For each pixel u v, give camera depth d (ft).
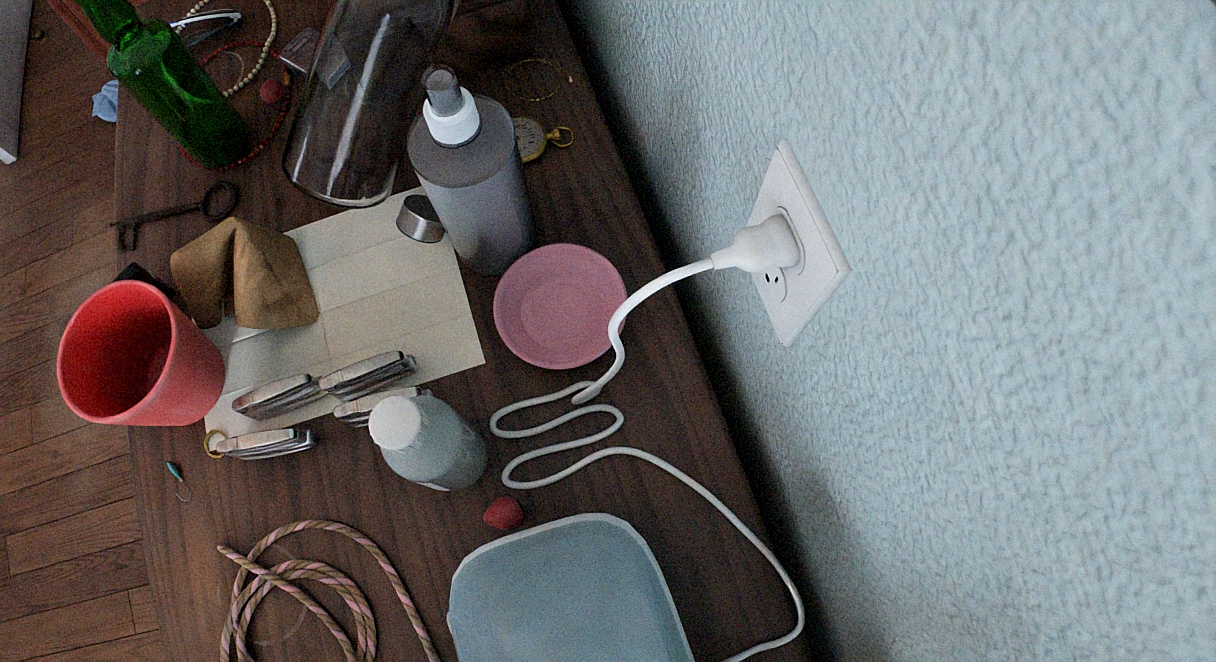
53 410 4.634
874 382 0.969
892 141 0.725
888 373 0.916
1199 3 0.318
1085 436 0.547
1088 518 0.565
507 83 1.965
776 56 0.935
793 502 1.590
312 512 1.563
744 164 1.216
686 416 1.650
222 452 1.473
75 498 4.413
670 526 1.565
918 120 0.663
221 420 1.632
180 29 2.058
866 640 1.328
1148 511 0.483
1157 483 0.468
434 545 1.544
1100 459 0.533
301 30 2.050
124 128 1.937
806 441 1.362
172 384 1.387
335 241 1.796
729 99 1.176
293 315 1.685
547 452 1.606
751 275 1.386
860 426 1.067
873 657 1.311
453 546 1.545
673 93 1.497
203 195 1.826
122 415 1.316
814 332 1.145
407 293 1.748
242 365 1.680
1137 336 0.458
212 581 1.499
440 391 1.665
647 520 1.569
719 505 1.564
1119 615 0.541
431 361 1.689
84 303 1.400
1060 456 0.590
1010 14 0.482
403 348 1.699
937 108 0.625
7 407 4.631
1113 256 0.461
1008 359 0.637
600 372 1.684
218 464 1.595
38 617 4.098
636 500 1.584
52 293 4.966
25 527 4.318
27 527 4.319
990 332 0.655
